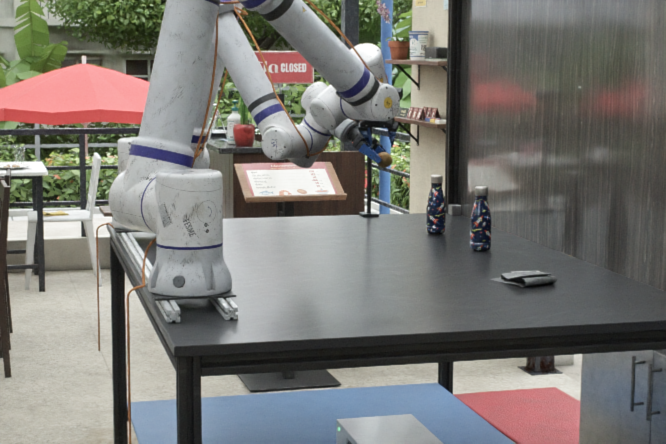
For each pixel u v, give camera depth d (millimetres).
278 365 2636
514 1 4085
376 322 2801
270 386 5516
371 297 3083
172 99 3036
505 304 3008
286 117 3738
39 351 6189
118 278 4377
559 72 3766
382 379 5706
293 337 2651
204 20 3057
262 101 3726
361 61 3406
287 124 3725
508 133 4167
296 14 3073
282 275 3374
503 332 2745
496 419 5074
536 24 3920
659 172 3199
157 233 2939
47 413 5143
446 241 3990
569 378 5744
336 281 3292
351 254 3726
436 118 6914
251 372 2623
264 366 2629
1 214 5771
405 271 3446
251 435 4105
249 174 5508
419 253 3752
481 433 4142
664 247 3185
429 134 7448
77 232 10172
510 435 4864
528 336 2762
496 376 5771
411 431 3806
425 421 4271
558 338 2792
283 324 2775
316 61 3165
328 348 2649
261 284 3243
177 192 2879
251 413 4352
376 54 3416
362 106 3272
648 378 3605
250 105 3744
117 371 4410
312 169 5612
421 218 4529
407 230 4226
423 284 3257
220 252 2952
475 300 3054
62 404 5274
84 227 8170
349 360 2675
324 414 4346
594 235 3569
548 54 3839
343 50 3183
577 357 6138
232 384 5605
